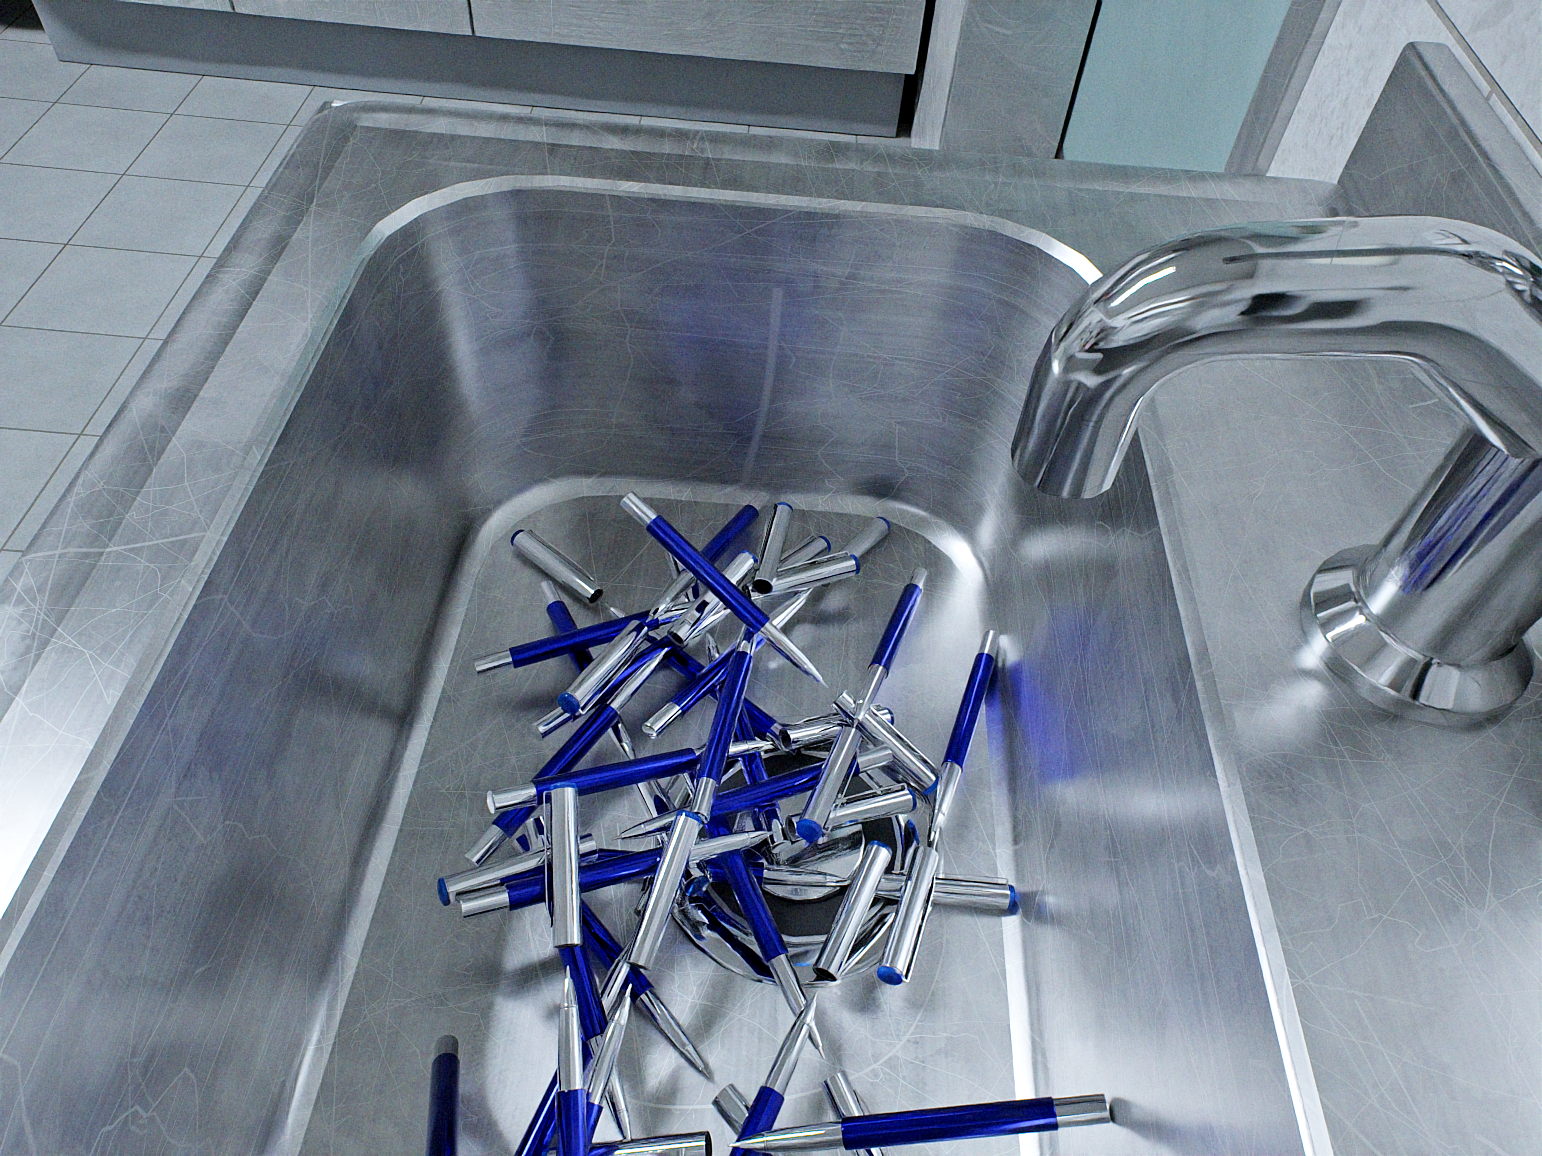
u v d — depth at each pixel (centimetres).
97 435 145.6
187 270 168.9
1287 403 30.5
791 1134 26.6
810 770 33.4
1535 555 20.9
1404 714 23.9
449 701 37.1
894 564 42.2
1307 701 24.1
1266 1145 19.7
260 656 27.1
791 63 190.7
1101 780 29.0
